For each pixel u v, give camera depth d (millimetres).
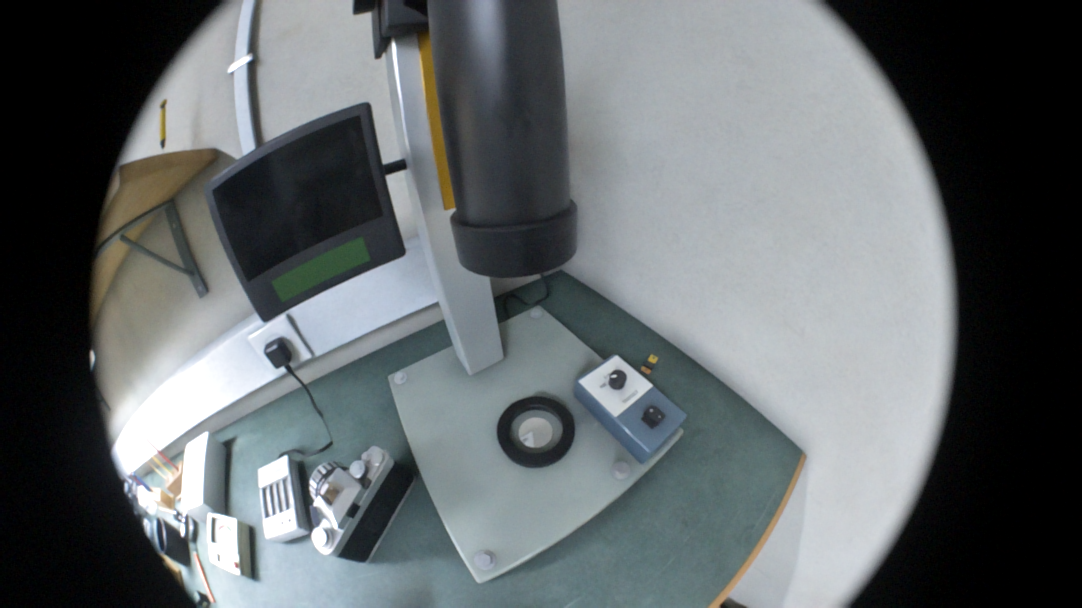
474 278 288
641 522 216
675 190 300
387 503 224
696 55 164
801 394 214
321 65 174
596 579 175
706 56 155
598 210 443
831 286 154
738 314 286
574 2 220
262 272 112
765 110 141
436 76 81
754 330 269
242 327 256
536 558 201
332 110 227
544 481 246
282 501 205
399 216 370
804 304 193
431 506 249
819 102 77
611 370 309
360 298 353
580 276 572
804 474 204
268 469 229
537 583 179
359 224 140
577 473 250
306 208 115
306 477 257
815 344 188
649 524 212
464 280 283
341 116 99
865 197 80
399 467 246
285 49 120
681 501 223
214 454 208
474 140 91
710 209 268
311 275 135
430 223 230
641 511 226
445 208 227
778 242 203
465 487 245
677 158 273
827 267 153
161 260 99
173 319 166
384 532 213
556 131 95
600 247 481
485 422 307
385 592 157
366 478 207
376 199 138
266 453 272
